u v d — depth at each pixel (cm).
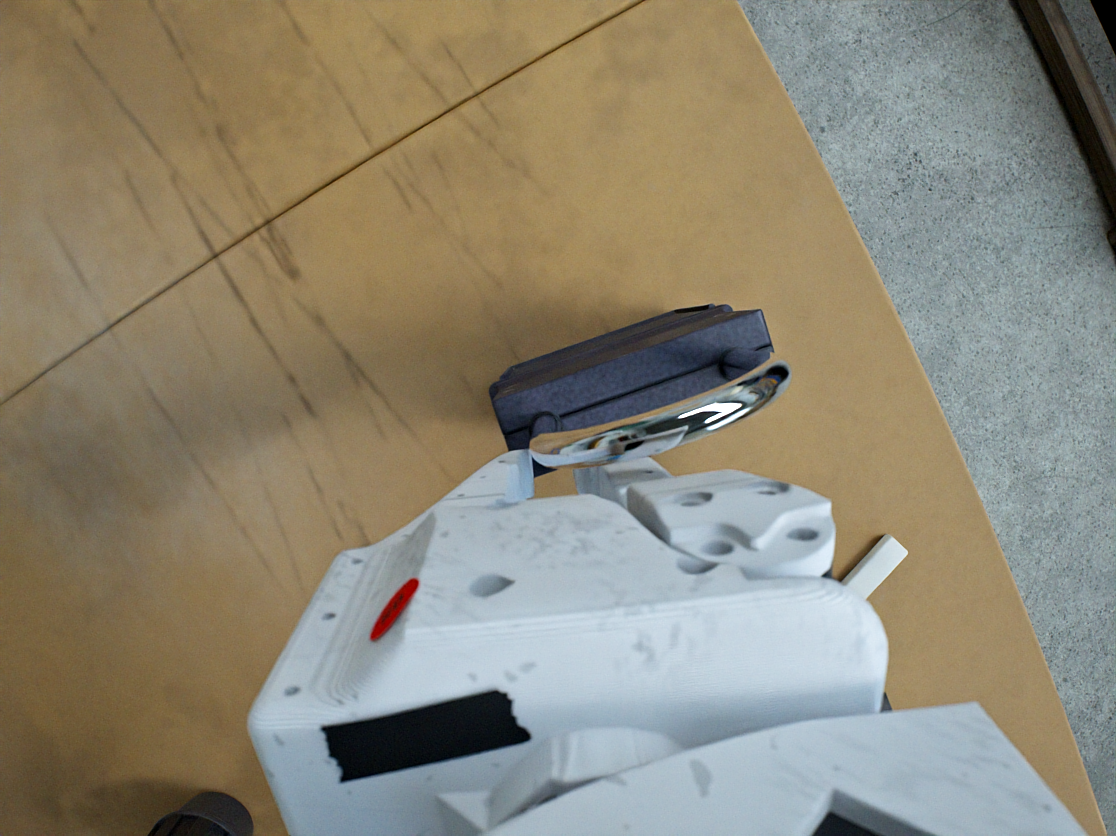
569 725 5.9
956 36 105.7
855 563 26.9
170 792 28.2
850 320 25.4
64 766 28.1
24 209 24.5
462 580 6.5
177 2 23.5
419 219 24.8
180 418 25.8
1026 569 119.6
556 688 5.8
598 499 8.1
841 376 25.7
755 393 11.2
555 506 7.9
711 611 5.7
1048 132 108.1
